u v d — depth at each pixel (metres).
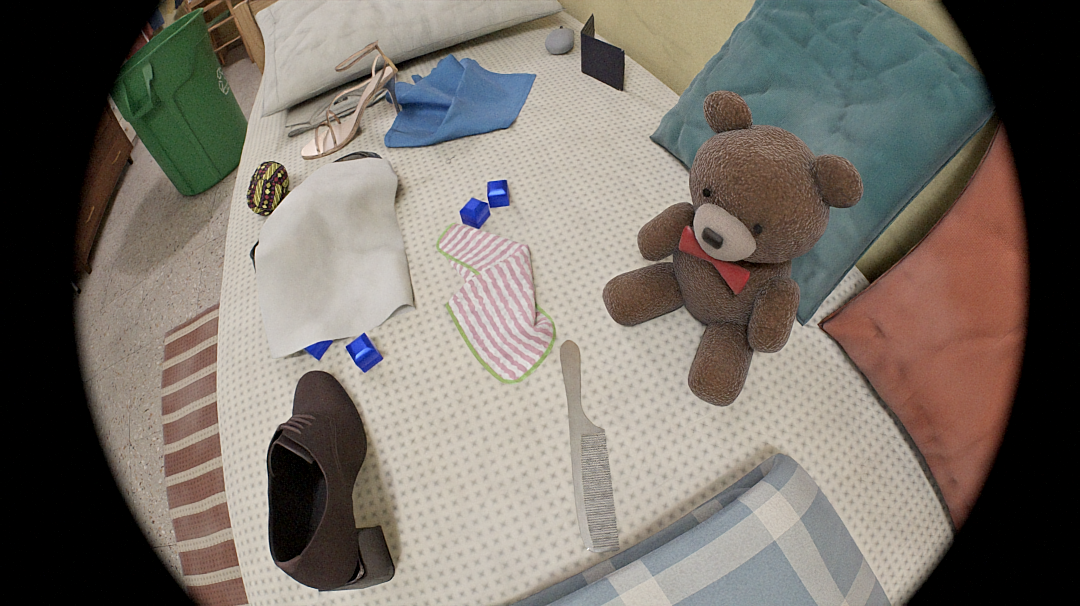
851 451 0.352
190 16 1.332
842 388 0.392
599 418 0.400
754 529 0.244
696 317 0.426
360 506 0.357
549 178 0.597
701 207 0.306
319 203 0.493
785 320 0.329
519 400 0.415
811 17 0.387
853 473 0.339
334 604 0.298
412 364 0.444
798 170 0.257
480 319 0.463
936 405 0.280
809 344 0.426
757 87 0.445
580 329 0.457
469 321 0.463
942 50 0.267
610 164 0.607
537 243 0.529
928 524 0.286
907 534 0.287
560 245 0.525
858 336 0.366
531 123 0.678
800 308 0.435
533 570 0.322
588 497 0.356
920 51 0.284
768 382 0.406
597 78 0.747
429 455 0.386
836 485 0.335
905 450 0.340
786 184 0.255
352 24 0.709
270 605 0.288
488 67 0.807
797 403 0.389
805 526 0.242
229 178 1.682
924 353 0.289
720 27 0.641
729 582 0.226
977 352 0.241
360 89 0.775
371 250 0.532
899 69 0.303
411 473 0.376
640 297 0.414
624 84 0.738
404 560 0.328
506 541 0.338
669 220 0.387
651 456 0.375
